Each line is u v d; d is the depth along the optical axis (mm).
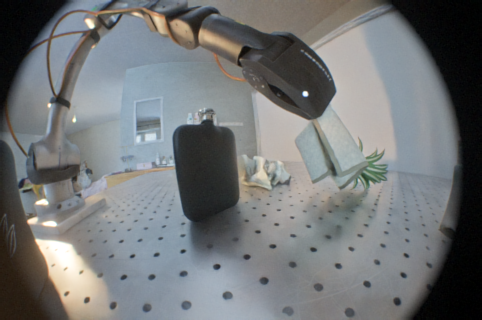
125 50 675
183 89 1298
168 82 1221
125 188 347
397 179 137
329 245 70
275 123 898
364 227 70
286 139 818
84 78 672
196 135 129
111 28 78
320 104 109
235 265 73
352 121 359
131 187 359
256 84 144
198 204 135
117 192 294
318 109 112
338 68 323
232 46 108
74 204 110
